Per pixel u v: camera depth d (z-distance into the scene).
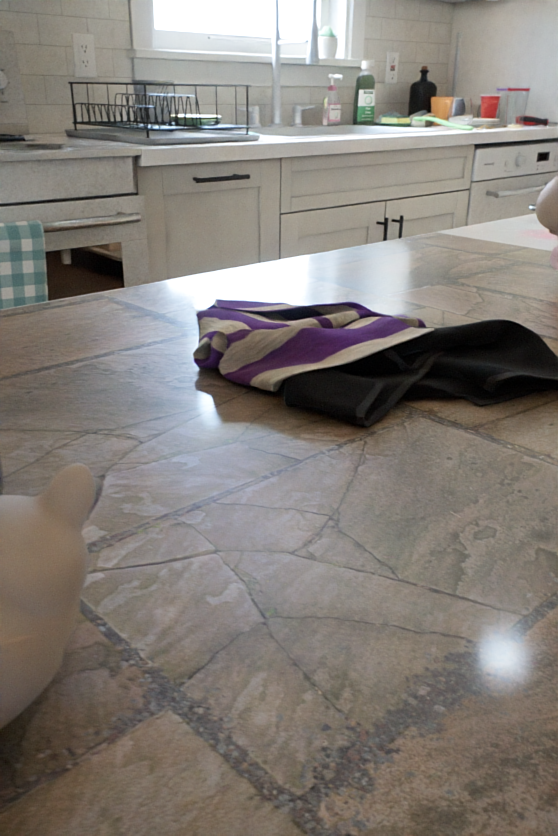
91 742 0.164
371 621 0.201
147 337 0.427
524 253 0.658
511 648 0.192
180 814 0.148
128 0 2.265
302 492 0.265
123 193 1.747
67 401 0.339
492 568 0.224
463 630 0.198
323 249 2.285
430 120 2.705
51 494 0.168
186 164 1.861
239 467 0.282
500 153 2.720
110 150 1.684
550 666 0.187
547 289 0.540
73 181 1.656
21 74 2.121
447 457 0.291
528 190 2.814
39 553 0.158
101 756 0.160
